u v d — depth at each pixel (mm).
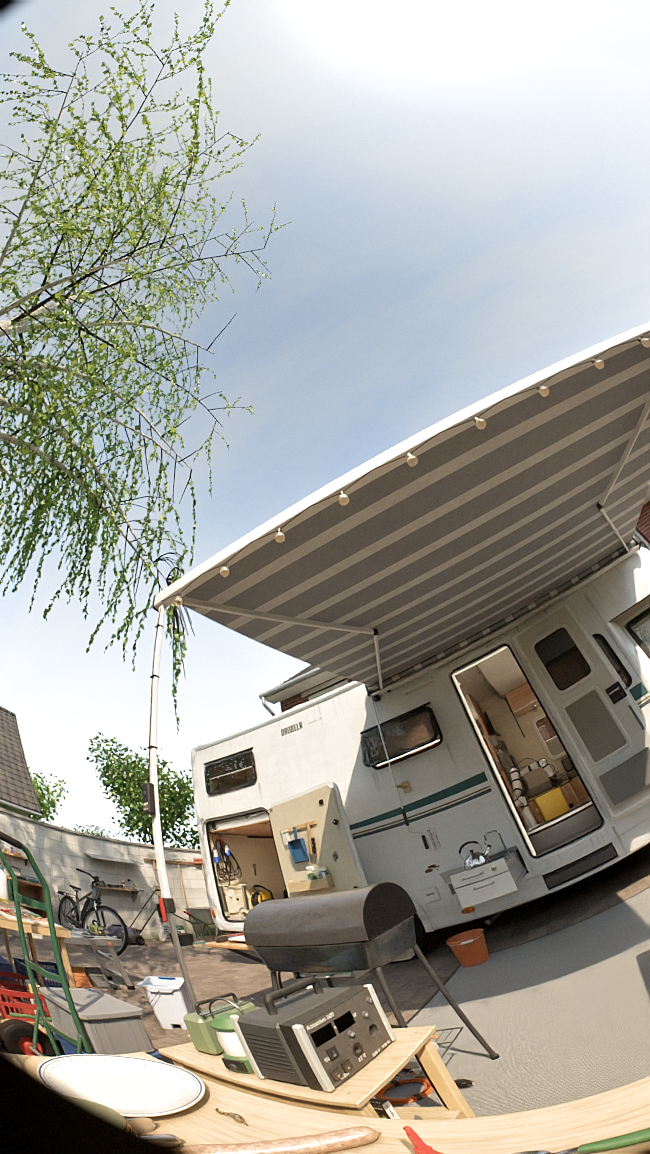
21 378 1935
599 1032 361
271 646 2254
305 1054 200
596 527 2747
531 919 2054
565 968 978
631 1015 381
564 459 1932
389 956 667
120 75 966
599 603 3210
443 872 2207
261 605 1900
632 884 1761
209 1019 283
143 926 2730
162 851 746
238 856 3256
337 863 2313
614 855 1876
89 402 2435
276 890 3297
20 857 1833
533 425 1659
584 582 3341
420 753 3003
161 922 3061
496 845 2279
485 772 2705
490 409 1389
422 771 2892
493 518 2083
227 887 2747
